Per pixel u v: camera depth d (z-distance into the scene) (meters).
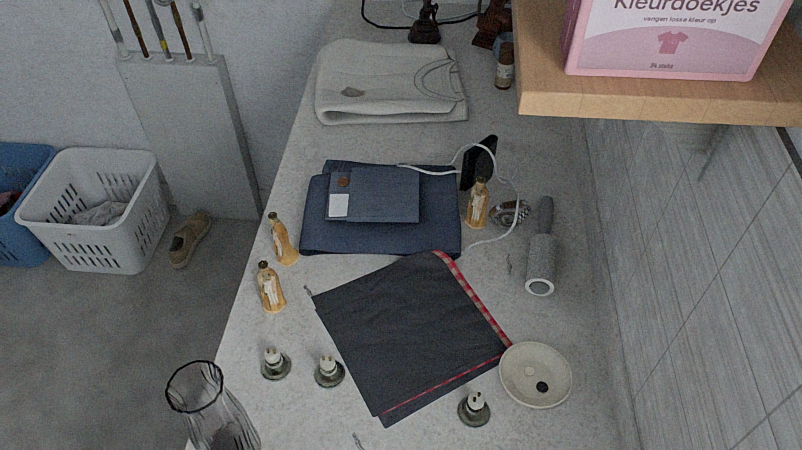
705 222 0.630
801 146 0.486
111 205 2.232
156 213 2.253
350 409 0.881
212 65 1.840
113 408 1.859
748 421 0.524
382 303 1.000
